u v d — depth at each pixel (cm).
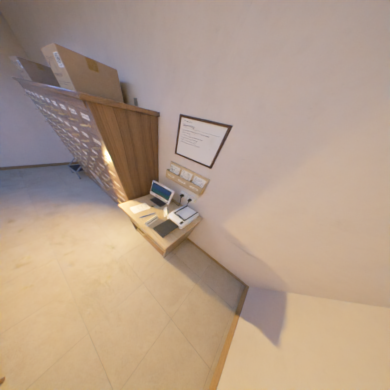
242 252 90.5
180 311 97.5
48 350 71.2
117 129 56.3
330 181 36.3
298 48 27.0
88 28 61.8
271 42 28.8
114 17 49.8
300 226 50.3
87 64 51.5
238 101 39.4
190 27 36.5
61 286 95.5
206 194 78.1
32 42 114.5
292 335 62.1
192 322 93.6
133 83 63.7
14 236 118.6
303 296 73.3
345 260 46.6
